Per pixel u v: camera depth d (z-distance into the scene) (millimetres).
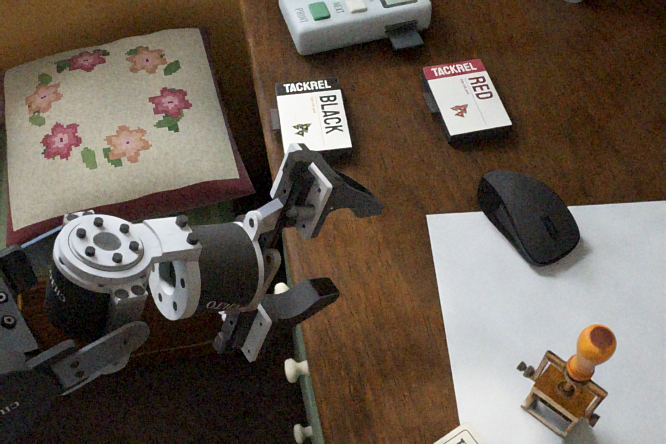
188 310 459
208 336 1305
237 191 1027
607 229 714
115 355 421
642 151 769
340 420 611
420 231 713
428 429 607
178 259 444
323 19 814
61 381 407
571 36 862
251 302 492
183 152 1010
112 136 1004
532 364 638
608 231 713
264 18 873
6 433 405
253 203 1658
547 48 851
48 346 1232
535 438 602
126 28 1267
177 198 1012
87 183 980
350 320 661
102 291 408
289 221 485
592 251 701
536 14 882
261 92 808
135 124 1019
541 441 601
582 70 832
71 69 1073
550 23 874
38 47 1258
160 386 1423
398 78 821
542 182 745
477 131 760
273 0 891
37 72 1082
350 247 702
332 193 467
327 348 646
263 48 846
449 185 742
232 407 1402
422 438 603
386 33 837
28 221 975
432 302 671
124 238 429
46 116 1021
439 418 613
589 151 768
